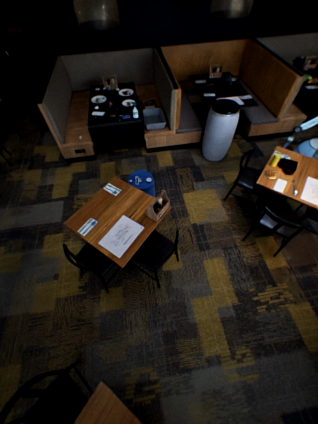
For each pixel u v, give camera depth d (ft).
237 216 10.087
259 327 7.338
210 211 10.300
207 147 11.731
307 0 13.077
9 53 12.916
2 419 4.493
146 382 6.546
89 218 7.361
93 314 7.723
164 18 12.687
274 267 8.576
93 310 7.803
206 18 13.010
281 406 6.162
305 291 8.000
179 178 11.656
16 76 13.913
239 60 14.964
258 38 14.061
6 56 13.009
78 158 12.491
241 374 6.603
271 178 8.206
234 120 10.191
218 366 6.732
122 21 12.495
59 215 10.397
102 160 12.710
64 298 8.080
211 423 5.991
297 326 7.330
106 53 13.388
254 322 7.432
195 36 13.675
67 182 11.711
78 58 13.367
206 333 7.274
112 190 8.077
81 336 7.319
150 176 8.987
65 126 12.119
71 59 13.351
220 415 6.081
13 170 12.417
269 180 8.193
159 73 12.547
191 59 14.415
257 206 10.402
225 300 7.887
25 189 11.489
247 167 9.912
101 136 11.277
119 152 13.105
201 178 11.614
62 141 11.333
